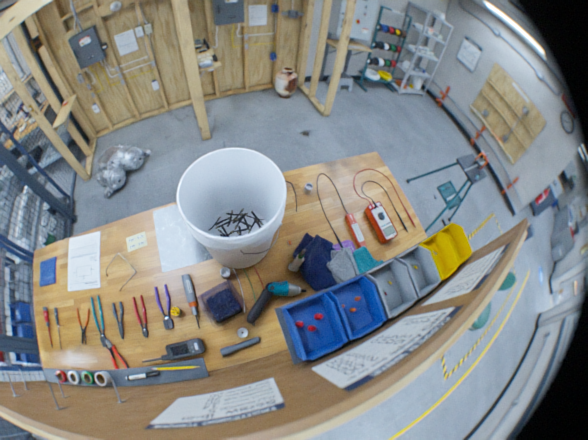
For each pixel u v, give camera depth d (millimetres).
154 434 195
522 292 1264
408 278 485
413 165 2240
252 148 2344
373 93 2909
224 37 2076
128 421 242
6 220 1042
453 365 1186
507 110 1384
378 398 183
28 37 962
